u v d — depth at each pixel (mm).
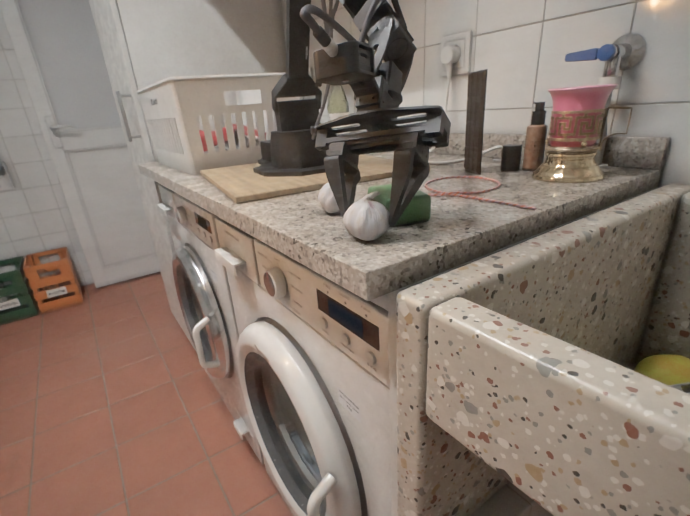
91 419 1498
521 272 394
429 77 981
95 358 1882
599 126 583
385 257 379
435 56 950
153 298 2455
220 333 1094
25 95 2277
